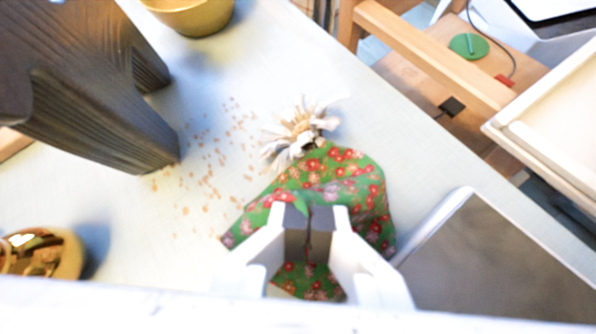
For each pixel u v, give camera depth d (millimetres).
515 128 176
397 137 209
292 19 289
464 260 144
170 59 285
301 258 85
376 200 131
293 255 84
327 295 164
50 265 158
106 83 148
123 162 189
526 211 173
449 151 198
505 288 136
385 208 162
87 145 157
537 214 172
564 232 165
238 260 63
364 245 71
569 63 193
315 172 171
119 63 170
